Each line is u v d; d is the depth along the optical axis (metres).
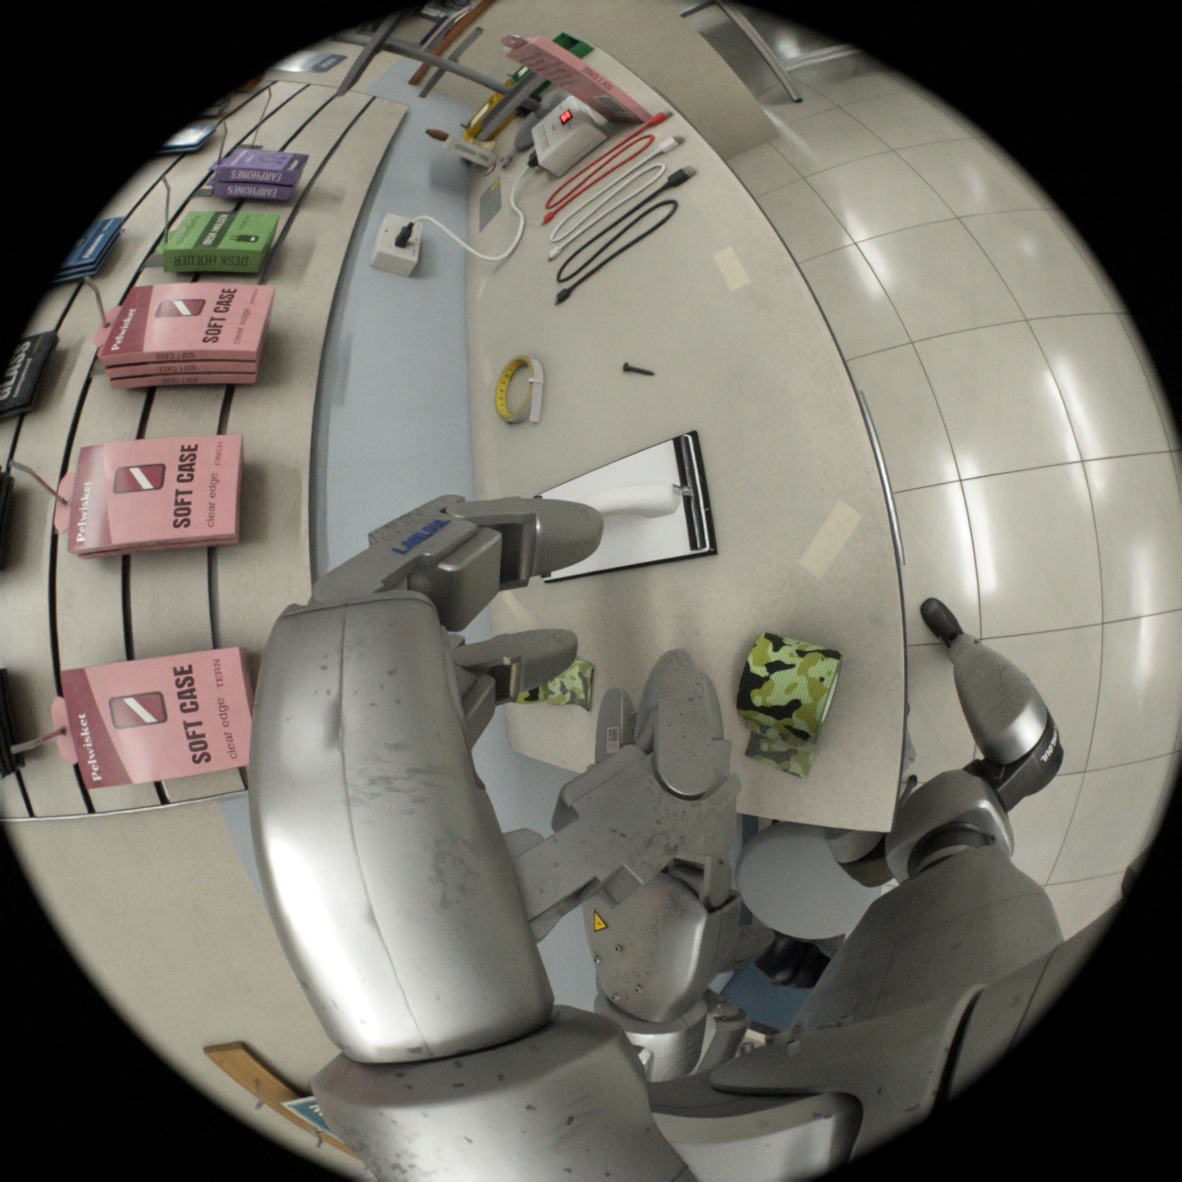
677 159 0.206
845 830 0.342
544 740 0.433
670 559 0.287
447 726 0.051
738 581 0.253
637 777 0.076
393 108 0.310
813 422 0.200
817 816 0.215
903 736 0.175
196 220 0.130
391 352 0.414
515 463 0.423
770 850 0.601
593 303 0.313
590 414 0.334
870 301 0.667
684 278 0.241
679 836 0.065
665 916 0.119
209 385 0.238
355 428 0.383
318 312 0.320
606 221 0.282
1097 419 0.256
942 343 0.558
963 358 0.527
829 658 0.179
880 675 0.187
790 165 0.631
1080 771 0.341
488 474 0.466
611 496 0.259
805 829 0.561
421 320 0.445
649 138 0.215
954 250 0.407
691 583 0.280
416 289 0.437
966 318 0.478
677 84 0.431
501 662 0.140
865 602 0.192
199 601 0.244
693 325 0.246
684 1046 0.096
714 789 0.079
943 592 0.691
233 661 0.218
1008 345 0.411
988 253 0.327
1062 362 0.293
